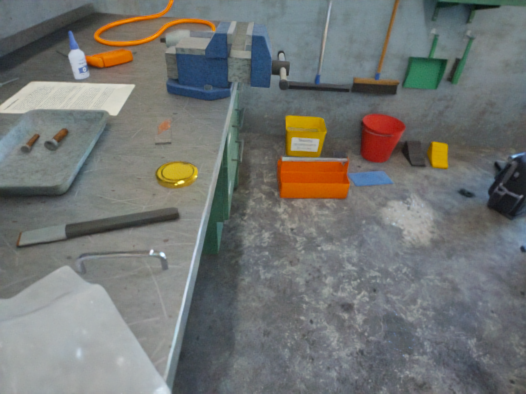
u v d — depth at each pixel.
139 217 0.468
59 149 0.612
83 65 0.870
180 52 0.785
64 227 0.444
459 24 2.097
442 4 1.978
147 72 0.947
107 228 0.455
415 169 2.304
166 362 0.328
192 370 1.188
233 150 1.549
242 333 1.306
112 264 0.417
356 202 1.986
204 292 1.444
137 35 1.240
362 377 1.201
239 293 1.449
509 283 1.572
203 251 1.603
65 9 1.107
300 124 2.425
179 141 0.660
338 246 1.699
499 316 1.429
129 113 0.743
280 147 2.441
